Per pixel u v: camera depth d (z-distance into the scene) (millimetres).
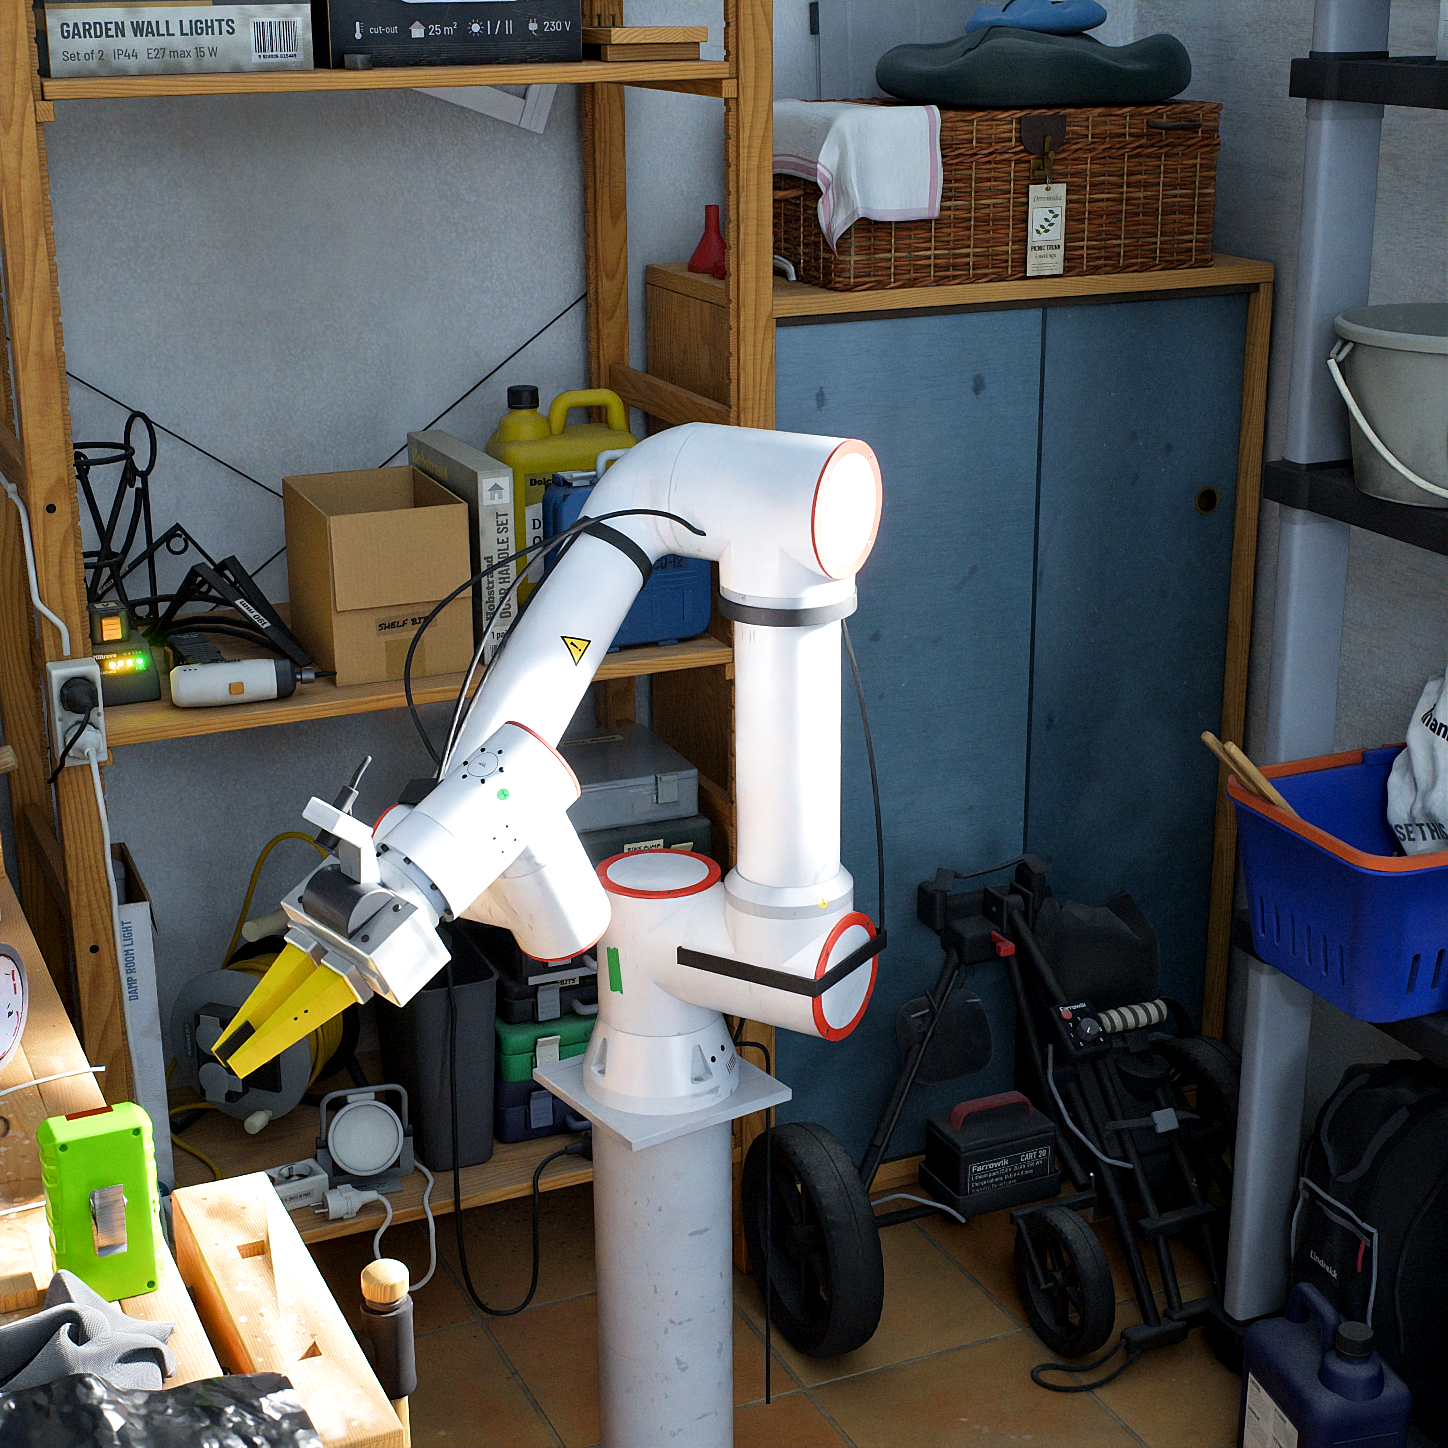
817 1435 2878
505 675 1913
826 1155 2950
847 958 2071
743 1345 3066
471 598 2830
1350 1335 2570
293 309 3112
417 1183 3043
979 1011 3175
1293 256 3246
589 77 2655
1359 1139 2753
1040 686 3330
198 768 3242
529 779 1721
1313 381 2595
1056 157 3073
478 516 2814
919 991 3372
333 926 1659
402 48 2632
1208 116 3155
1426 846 2668
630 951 2132
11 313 2468
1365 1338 2564
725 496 1936
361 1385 1503
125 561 3118
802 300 2975
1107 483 3278
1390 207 3045
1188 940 3579
